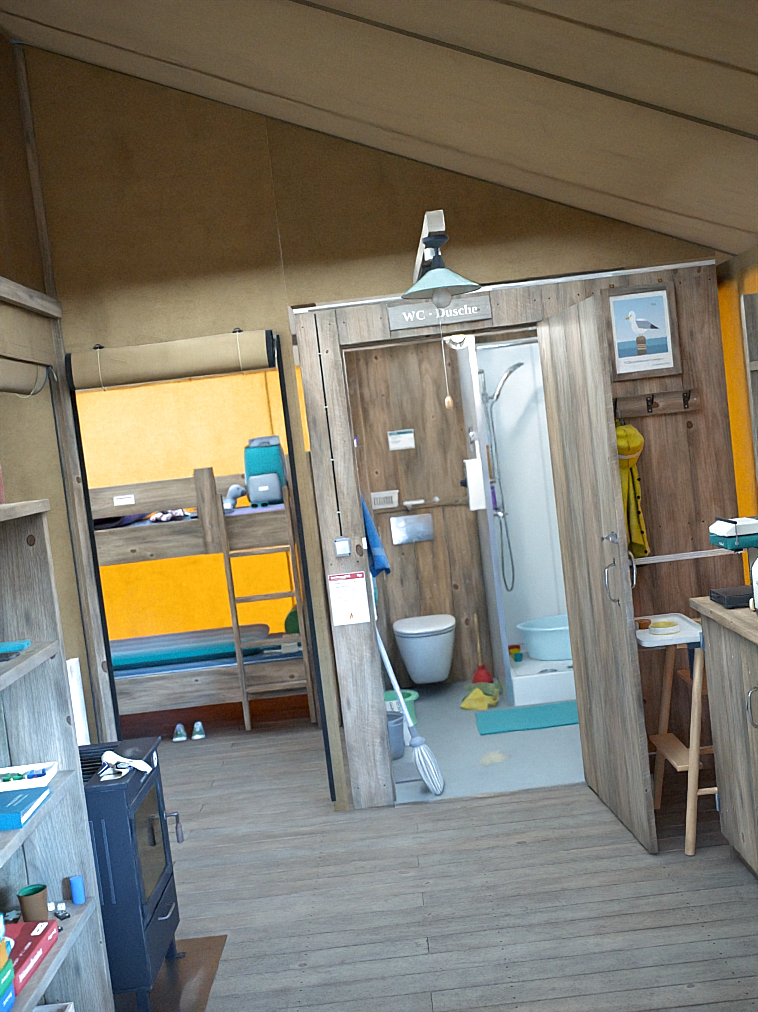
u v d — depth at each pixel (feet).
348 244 14.659
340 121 13.543
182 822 15.560
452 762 16.823
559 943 10.701
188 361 14.262
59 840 9.307
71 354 14.349
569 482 14.038
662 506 14.965
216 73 13.012
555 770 15.874
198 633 21.627
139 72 14.082
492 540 19.475
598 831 13.424
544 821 13.965
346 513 14.965
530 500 22.378
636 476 14.522
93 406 22.553
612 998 9.592
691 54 8.646
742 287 14.534
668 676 13.640
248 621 22.934
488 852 13.173
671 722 15.179
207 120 14.468
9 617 9.172
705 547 15.006
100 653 14.851
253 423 22.613
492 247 14.658
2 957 7.483
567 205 14.544
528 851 13.061
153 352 14.280
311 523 14.847
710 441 14.904
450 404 11.434
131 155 14.492
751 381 11.753
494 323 14.786
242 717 21.289
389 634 21.984
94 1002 9.408
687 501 14.961
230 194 14.563
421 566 21.889
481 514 20.765
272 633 22.308
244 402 22.561
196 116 14.466
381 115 12.701
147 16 11.628
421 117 12.277
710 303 14.773
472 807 14.806
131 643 21.283
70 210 14.569
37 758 9.257
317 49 11.073
